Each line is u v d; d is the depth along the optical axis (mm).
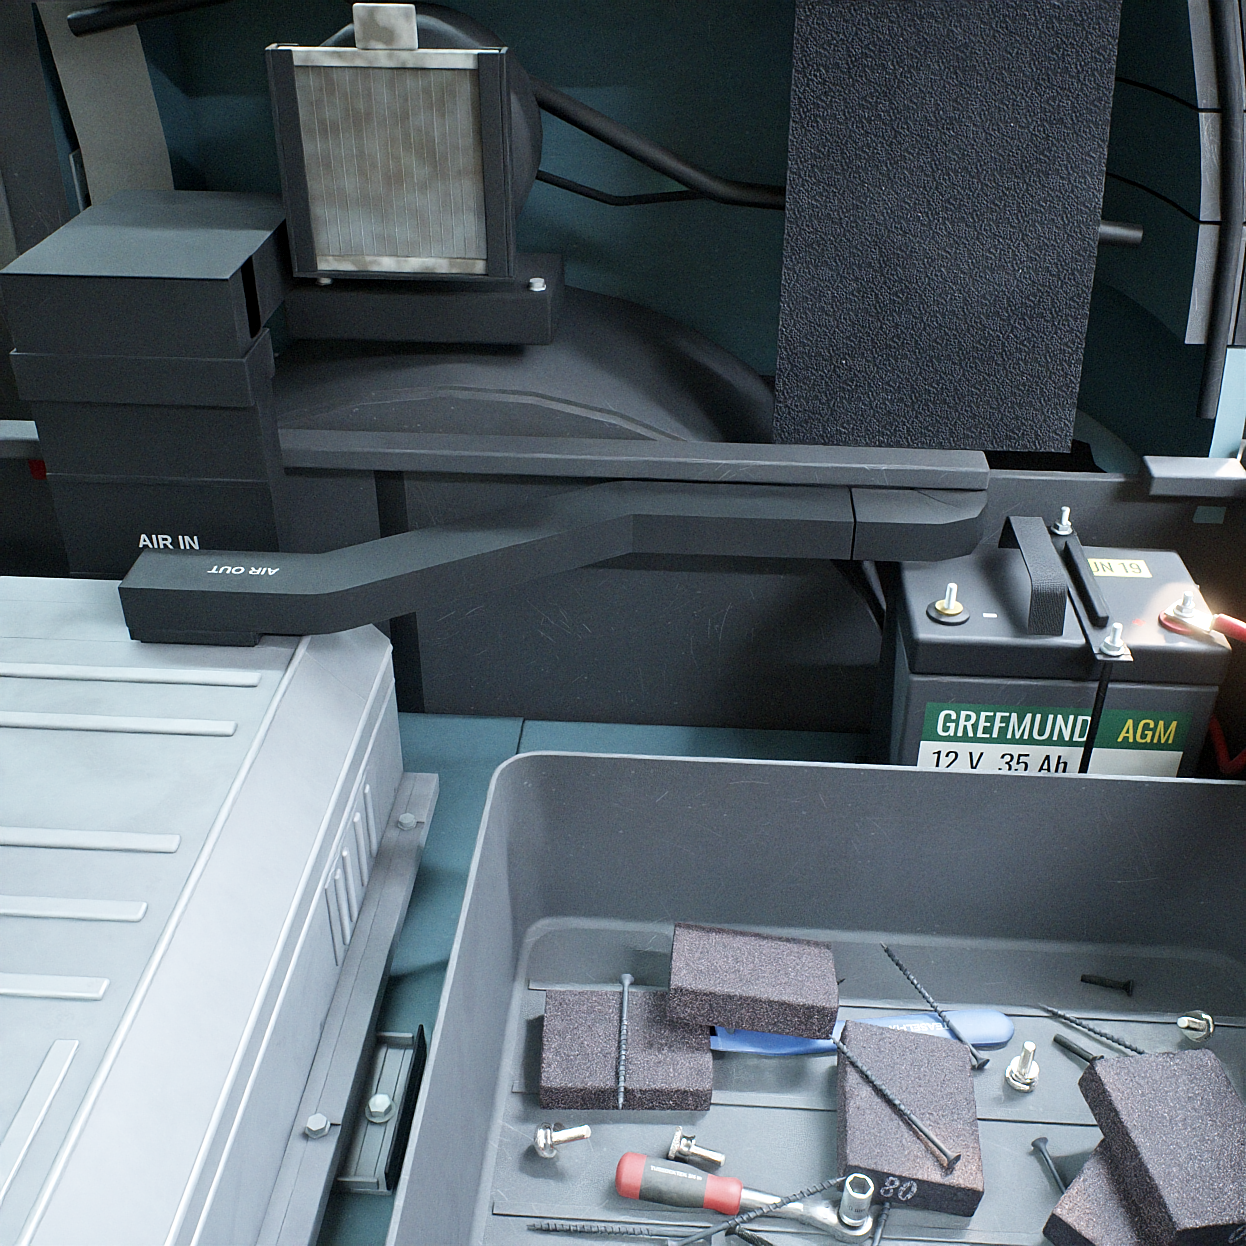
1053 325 950
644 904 921
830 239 940
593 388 1031
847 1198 720
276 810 774
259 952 705
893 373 968
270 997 710
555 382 1024
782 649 1093
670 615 1082
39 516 1281
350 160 928
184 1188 595
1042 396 967
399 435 1000
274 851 755
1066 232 929
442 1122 680
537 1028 854
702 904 918
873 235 937
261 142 1171
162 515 976
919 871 894
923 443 984
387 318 1014
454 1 1080
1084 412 1156
